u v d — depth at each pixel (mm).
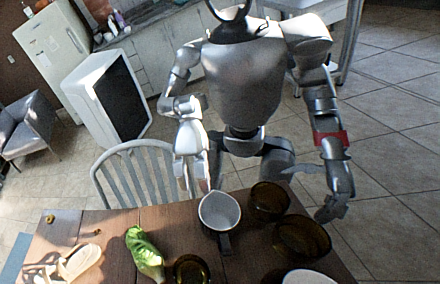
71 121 2654
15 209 1826
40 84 2941
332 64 507
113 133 1398
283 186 224
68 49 1787
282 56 208
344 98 447
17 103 2540
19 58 2804
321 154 198
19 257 845
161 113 512
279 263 152
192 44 395
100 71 1297
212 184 529
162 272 272
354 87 424
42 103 2297
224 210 286
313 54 173
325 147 181
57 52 1849
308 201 386
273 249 172
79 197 1490
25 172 2314
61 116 2971
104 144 1670
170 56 1475
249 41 255
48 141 2015
